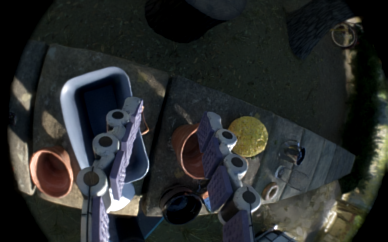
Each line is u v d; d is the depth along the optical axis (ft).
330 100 8.837
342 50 9.547
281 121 2.356
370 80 8.688
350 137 10.340
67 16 2.323
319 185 4.214
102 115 1.247
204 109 1.702
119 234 2.504
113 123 0.309
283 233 6.845
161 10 2.810
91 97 1.174
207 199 1.626
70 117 0.789
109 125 0.316
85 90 1.088
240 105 1.912
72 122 0.804
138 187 1.518
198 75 4.195
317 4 3.928
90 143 1.062
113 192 0.243
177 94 1.540
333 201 19.190
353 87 10.151
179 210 1.688
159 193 1.637
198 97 1.647
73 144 0.799
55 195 0.849
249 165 2.183
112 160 0.247
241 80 4.841
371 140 8.179
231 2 2.576
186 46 3.894
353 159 8.617
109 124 0.312
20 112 0.826
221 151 0.342
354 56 9.924
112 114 0.322
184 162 1.431
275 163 2.491
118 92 1.048
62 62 0.988
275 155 2.443
